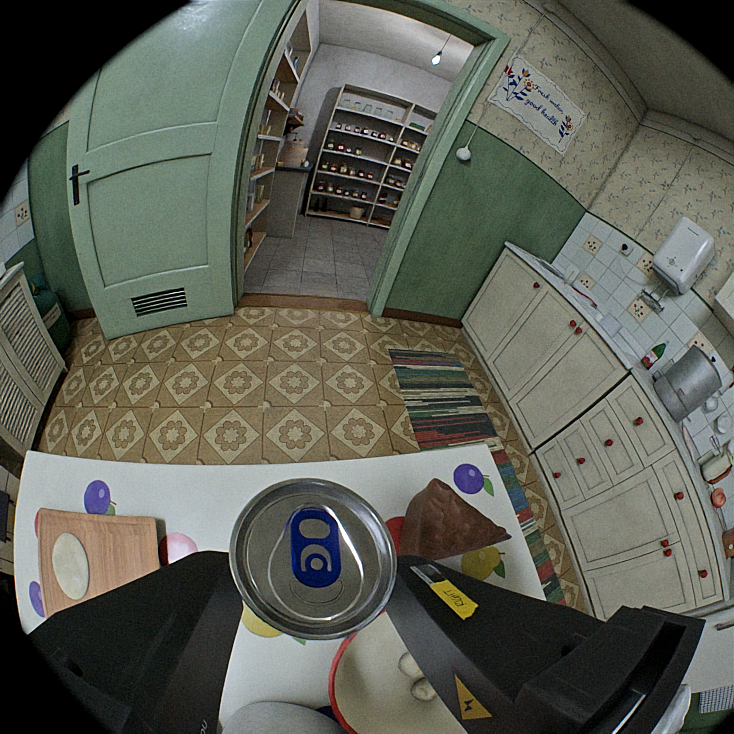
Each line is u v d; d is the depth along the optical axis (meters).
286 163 1.607
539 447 1.427
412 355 1.662
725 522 0.521
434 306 1.872
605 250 1.267
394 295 1.696
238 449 0.897
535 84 0.534
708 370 0.571
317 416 1.144
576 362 1.143
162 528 0.150
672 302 0.905
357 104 1.753
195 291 1.031
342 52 1.016
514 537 0.291
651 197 0.809
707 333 0.721
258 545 0.059
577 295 1.336
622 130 0.663
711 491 0.584
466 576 0.069
